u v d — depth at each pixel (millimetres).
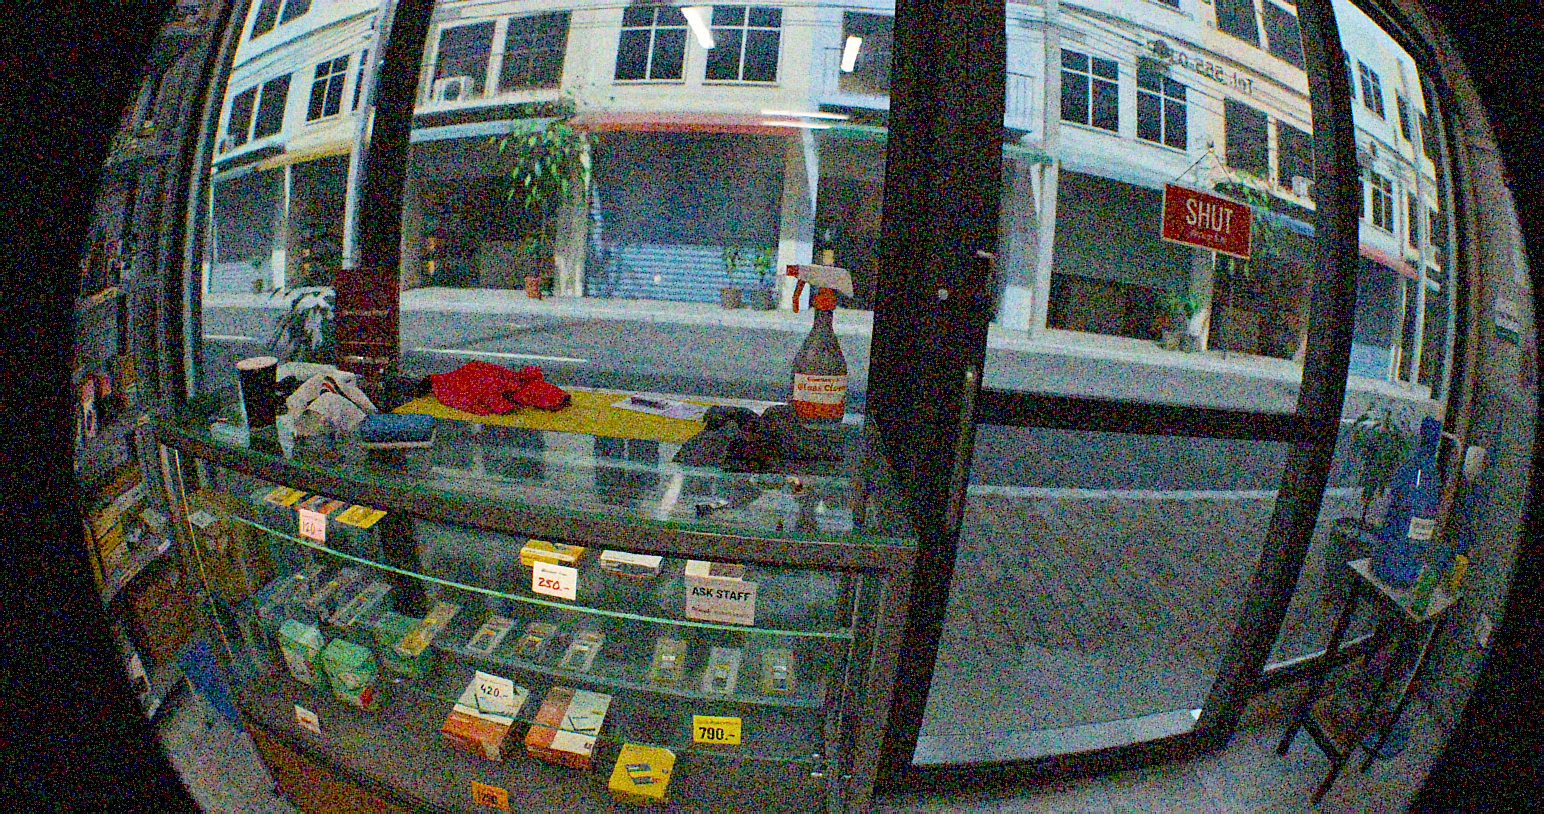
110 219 782
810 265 954
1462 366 1258
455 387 992
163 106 945
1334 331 1162
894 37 1155
